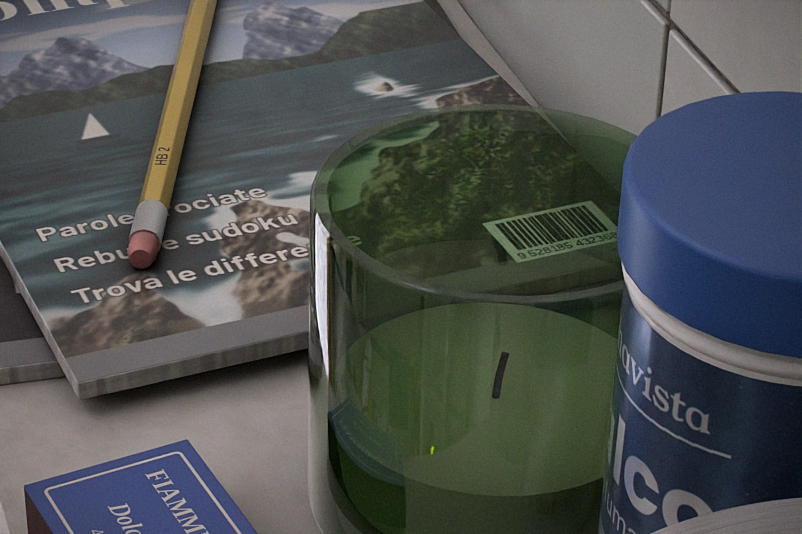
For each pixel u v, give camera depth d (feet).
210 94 1.954
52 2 2.102
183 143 1.857
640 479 1.154
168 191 1.784
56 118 1.912
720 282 1.049
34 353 1.644
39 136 1.884
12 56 2.007
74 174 1.832
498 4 2.097
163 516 1.436
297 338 1.648
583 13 1.896
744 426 1.089
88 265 1.716
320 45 2.039
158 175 1.792
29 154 1.858
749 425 1.088
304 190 1.820
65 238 1.749
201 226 1.769
